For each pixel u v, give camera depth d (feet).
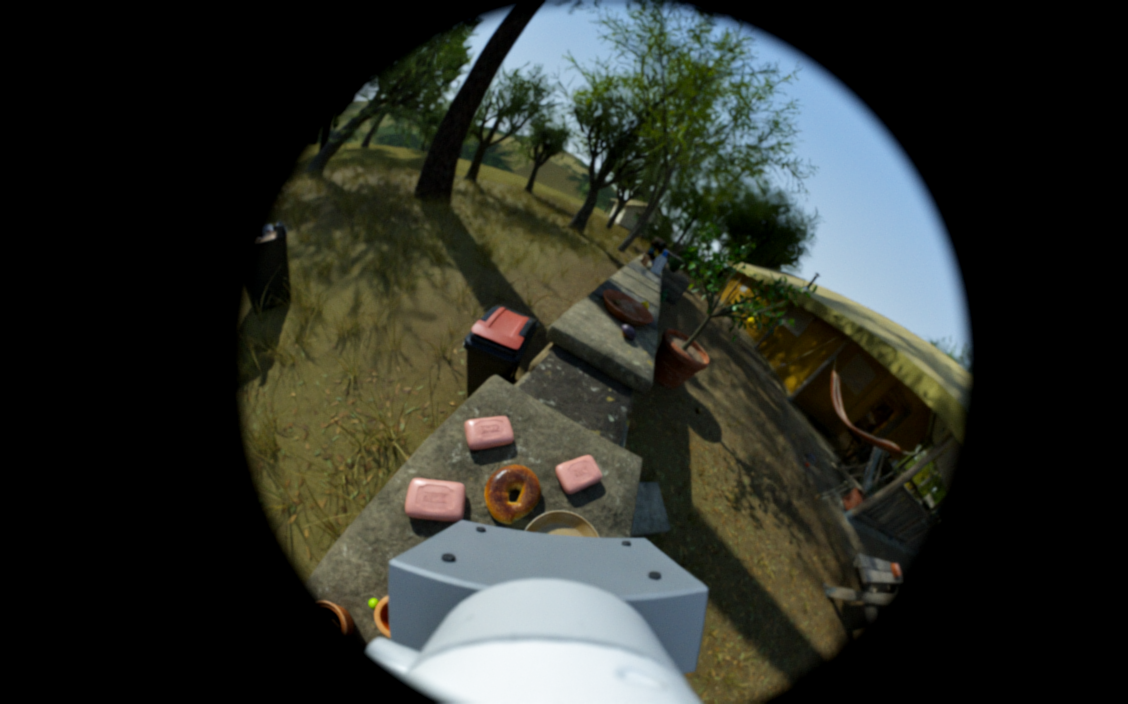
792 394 14.482
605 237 28.684
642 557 0.366
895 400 17.633
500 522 1.104
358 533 0.689
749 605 3.157
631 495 1.608
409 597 0.177
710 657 2.236
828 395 14.206
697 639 0.213
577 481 1.423
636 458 1.896
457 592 0.196
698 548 3.860
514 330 3.540
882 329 10.553
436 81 7.595
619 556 0.368
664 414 6.627
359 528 0.706
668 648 0.205
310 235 4.291
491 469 1.300
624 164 17.923
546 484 1.398
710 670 2.035
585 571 0.297
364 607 0.484
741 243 41.622
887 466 9.104
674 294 16.993
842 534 6.051
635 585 0.261
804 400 14.955
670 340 6.967
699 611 0.231
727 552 3.998
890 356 7.534
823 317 13.313
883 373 11.969
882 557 5.966
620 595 0.233
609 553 0.380
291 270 3.188
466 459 1.265
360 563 0.606
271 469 1.322
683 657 0.199
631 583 0.267
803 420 13.477
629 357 3.096
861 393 13.257
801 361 15.731
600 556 0.362
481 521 1.060
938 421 10.811
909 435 13.201
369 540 0.700
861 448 11.637
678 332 8.019
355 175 10.035
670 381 7.471
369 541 0.698
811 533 5.434
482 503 1.132
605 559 0.350
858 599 2.820
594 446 1.798
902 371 6.682
